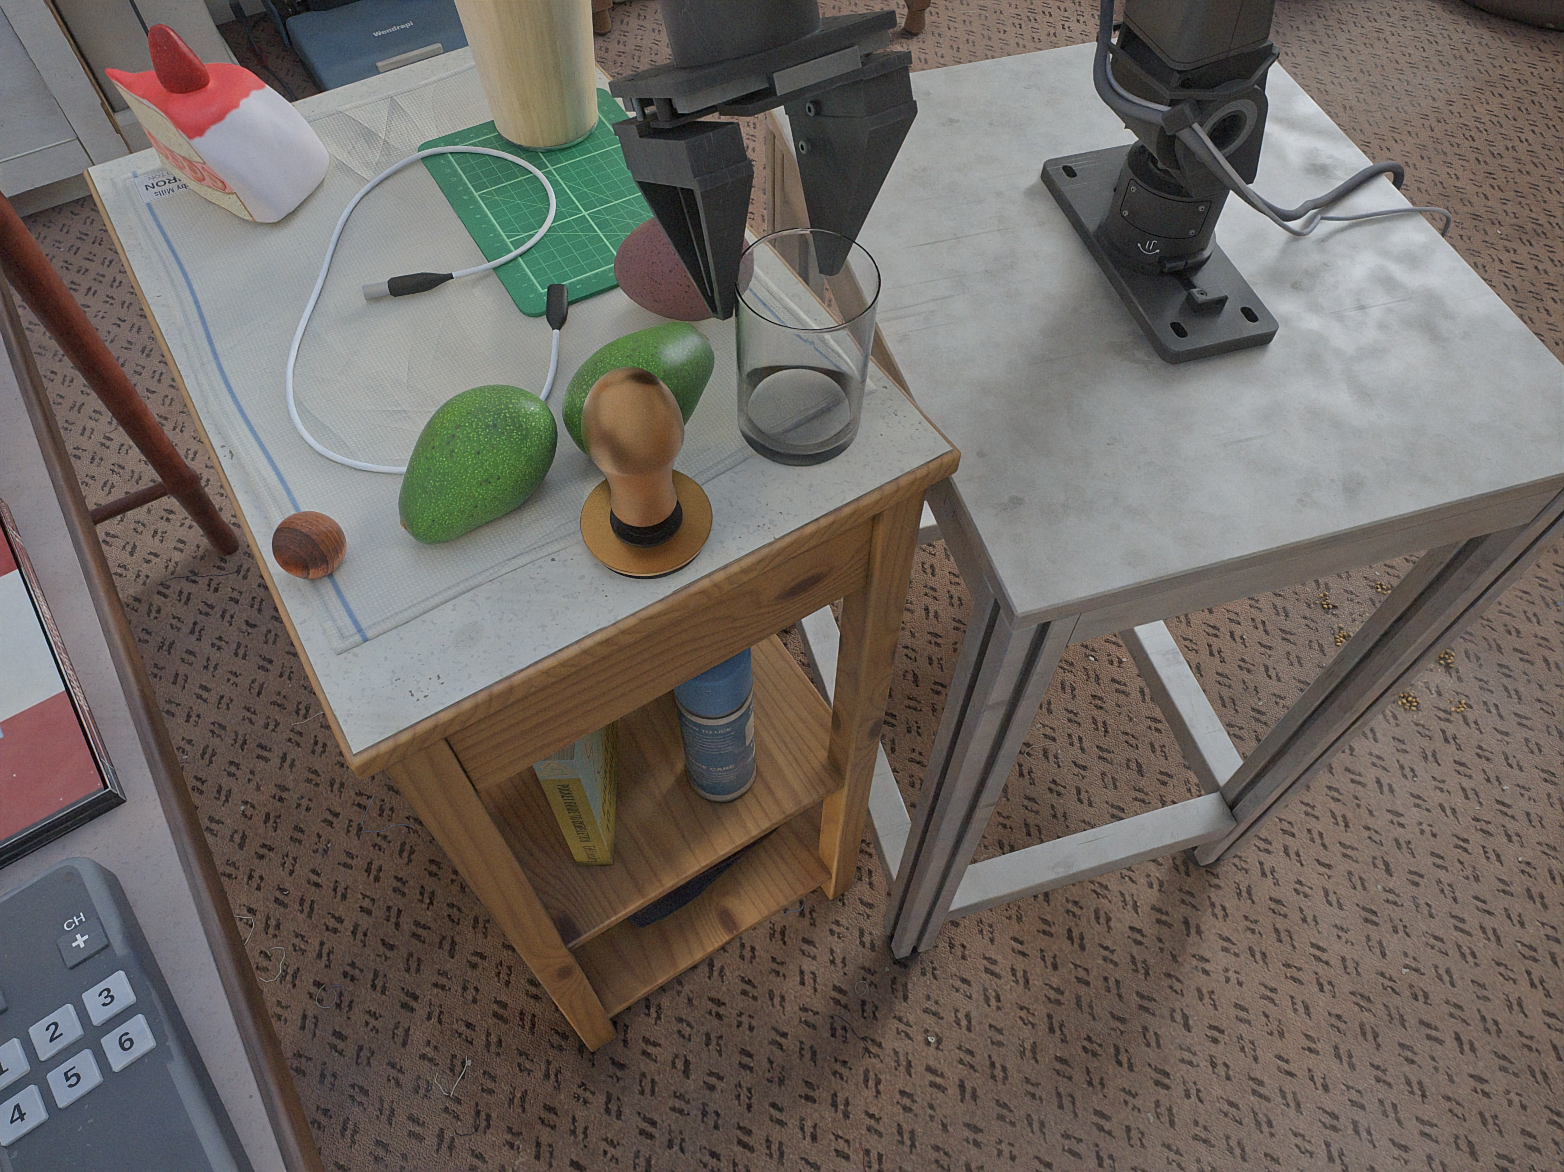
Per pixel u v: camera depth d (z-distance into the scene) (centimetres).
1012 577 56.4
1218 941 113.7
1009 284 68.6
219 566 138.9
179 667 130.9
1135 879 117.3
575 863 85.7
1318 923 114.8
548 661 49.5
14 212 98.2
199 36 175.9
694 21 41.9
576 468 55.4
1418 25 208.4
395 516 53.7
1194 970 112.1
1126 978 111.6
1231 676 130.9
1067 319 66.9
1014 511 58.8
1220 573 58.0
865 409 57.8
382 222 65.7
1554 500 63.3
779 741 91.5
